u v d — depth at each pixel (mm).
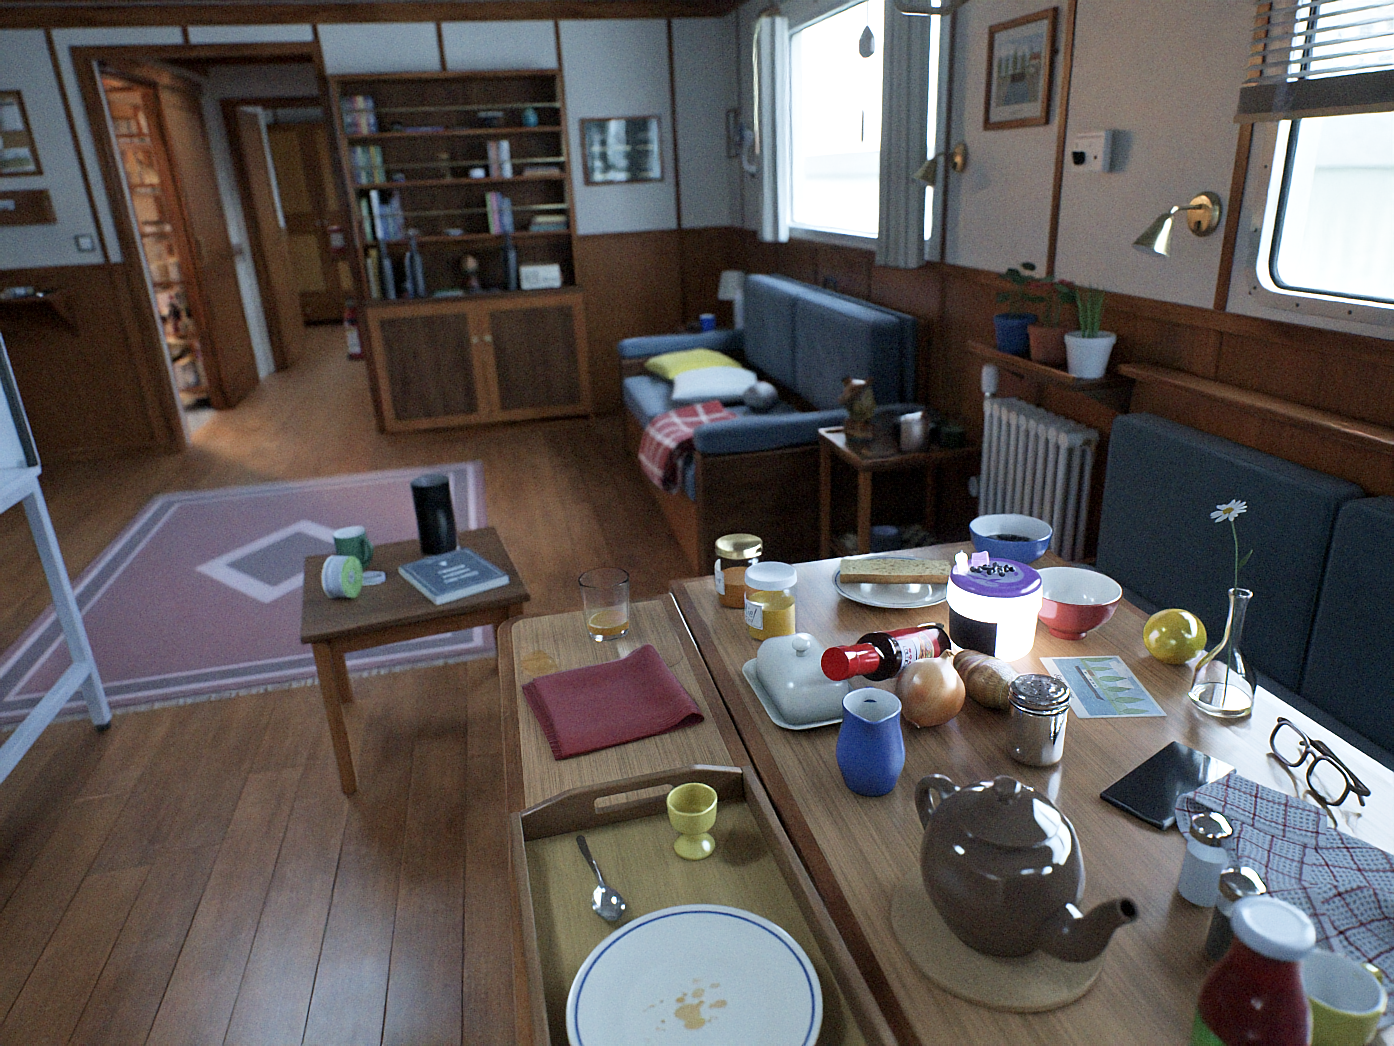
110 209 4866
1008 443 2559
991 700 1126
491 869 1994
